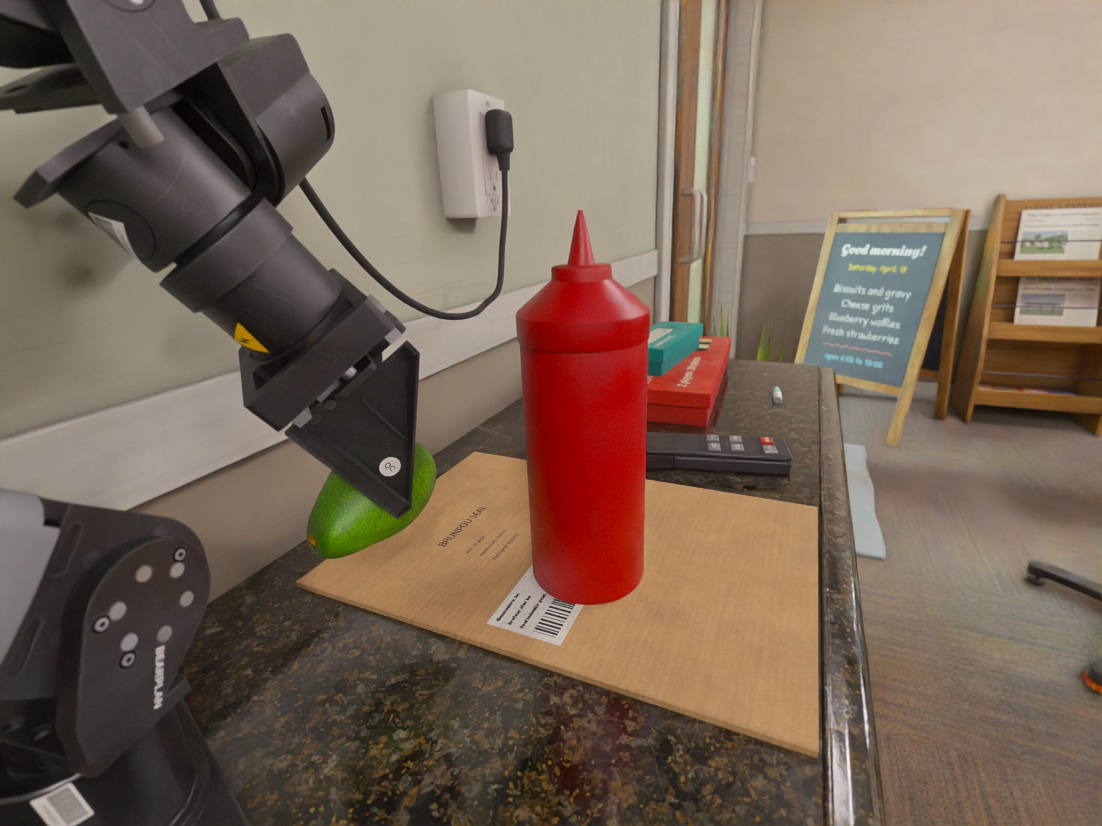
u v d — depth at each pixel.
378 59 0.463
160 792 0.214
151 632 0.199
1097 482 2.067
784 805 0.233
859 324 2.545
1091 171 2.432
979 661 1.294
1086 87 2.355
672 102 1.296
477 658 0.318
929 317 2.316
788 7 2.688
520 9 0.661
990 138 2.536
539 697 0.290
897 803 0.997
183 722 0.272
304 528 0.444
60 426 0.283
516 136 0.684
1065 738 1.103
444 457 0.587
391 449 0.293
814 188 2.887
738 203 2.729
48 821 0.187
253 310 0.244
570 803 0.238
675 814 0.232
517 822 0.231
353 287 0.269
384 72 0.471
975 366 2.588
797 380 0.794
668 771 0.249
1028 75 2.417
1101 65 2.316
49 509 0.176
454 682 0.302
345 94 0.435
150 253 0.224
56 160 0.192
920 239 2.342
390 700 0.292
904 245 2.392
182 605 0.211
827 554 0.407
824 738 0.262
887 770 1.055
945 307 2.471
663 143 1.266
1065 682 1.229
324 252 0.433
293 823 0.234
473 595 0.365
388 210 0.493
